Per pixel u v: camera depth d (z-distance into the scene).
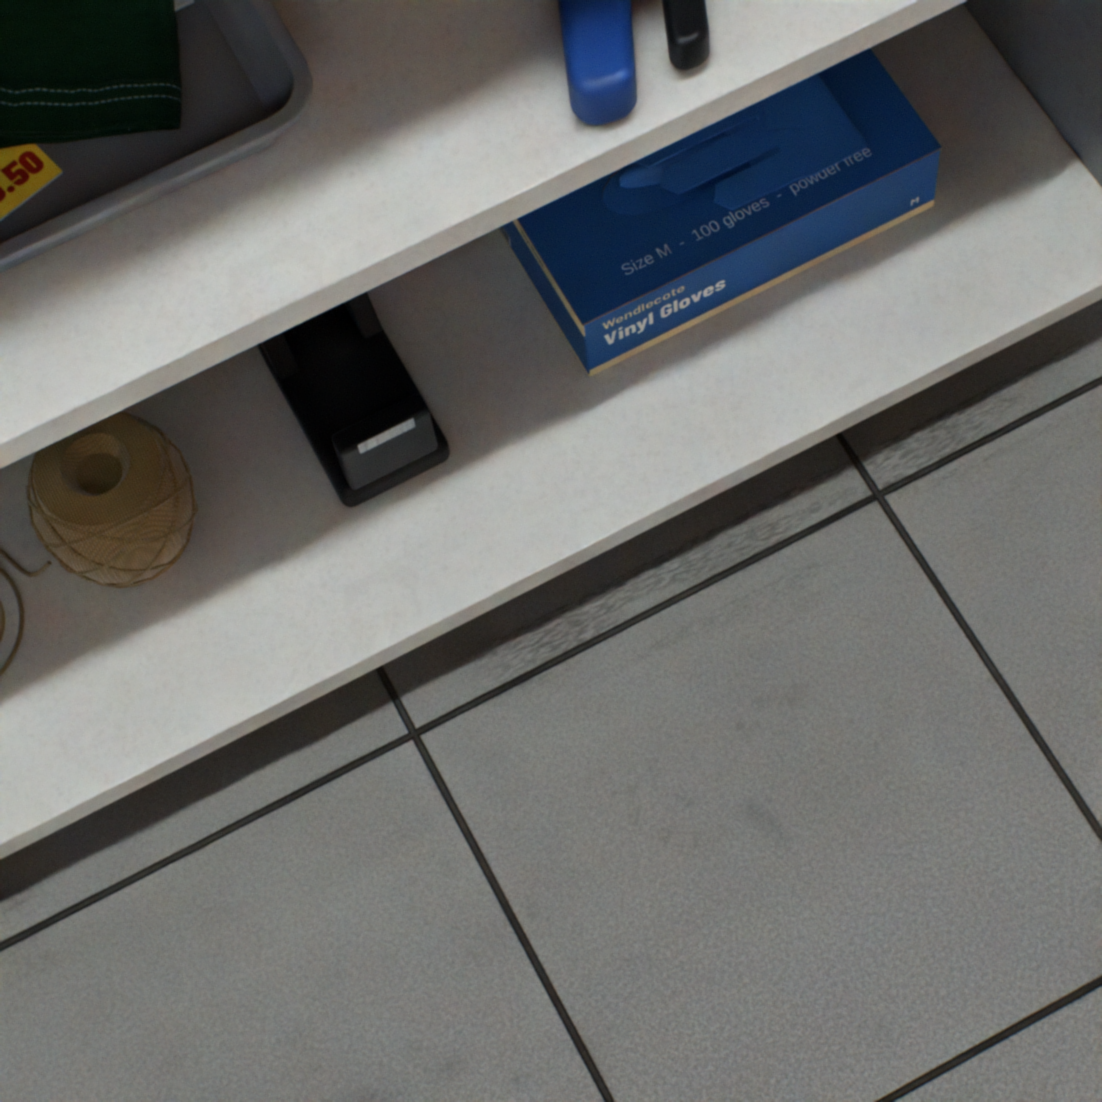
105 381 0.998
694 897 1.323
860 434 1.435
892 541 1.404
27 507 1.339
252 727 1.289
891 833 1.331
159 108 1.037
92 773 1.270
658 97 1.039
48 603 1.313
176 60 1.052
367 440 1.264
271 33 1.030
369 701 1.385
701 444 1.327
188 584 1.312
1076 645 1.370
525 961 1.315
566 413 1.341
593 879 1.331
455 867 1.340
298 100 1.014
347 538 1.318
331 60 1.059
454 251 1.390
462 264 1.386
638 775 1.355
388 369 1.335
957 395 1.441
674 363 1.349
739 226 1.316
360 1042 1.302
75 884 1.351
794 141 1.324
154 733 1.277
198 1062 1.303
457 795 1.357
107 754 1.274
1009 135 1.397
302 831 1.355
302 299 1.010
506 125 1.038
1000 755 1.345
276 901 1.338
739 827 1.338
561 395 1.346
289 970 1.321
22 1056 1.311
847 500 1.417
